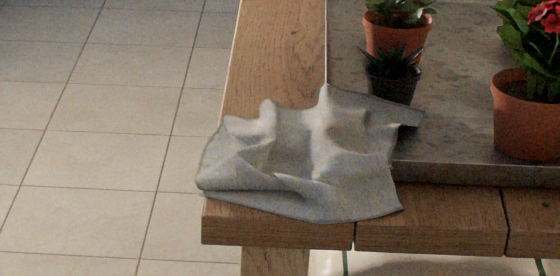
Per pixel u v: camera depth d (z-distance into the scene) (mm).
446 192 1224
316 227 1173
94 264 2561
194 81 3390
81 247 2619
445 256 2158
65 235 2660
